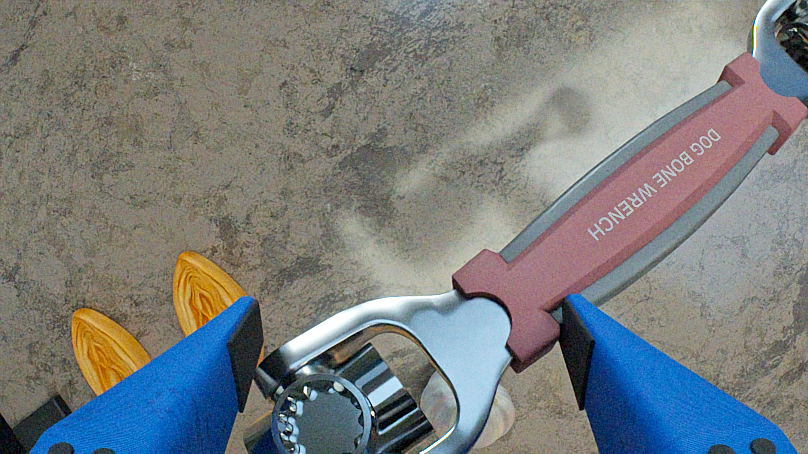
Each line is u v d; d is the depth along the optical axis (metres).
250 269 0.396
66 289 0.400
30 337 0.406
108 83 0.383
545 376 0.400
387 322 0.153
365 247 0.392
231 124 0.385
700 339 0.396
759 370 0.398
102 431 0.087
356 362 0.144
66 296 0.401
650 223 0.153
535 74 0.378
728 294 0.392
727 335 0.395
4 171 0.391
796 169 0.381
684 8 0.370
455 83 0.379
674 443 0.087
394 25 0.376
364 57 0.378
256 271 0.396
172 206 0.392
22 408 0.413
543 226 0.159
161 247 0.395
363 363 0.143
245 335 0.137
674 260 0.390
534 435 0.406
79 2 0.376
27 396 0.412
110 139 0.387
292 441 0.134
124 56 0.380
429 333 0.152
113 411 0.094
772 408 0.402
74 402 0.411
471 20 0.374
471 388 0.145
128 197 0.391
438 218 0.389
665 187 0.156
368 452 0.132
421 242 0.391
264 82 0.381
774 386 0.399
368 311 0.154
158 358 0.115
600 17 0.372
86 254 0.397
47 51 0.380
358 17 0.375
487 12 0.374
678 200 0.155
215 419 0.115
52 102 0.385
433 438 0.407
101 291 0.400
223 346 0.124
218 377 0.118
